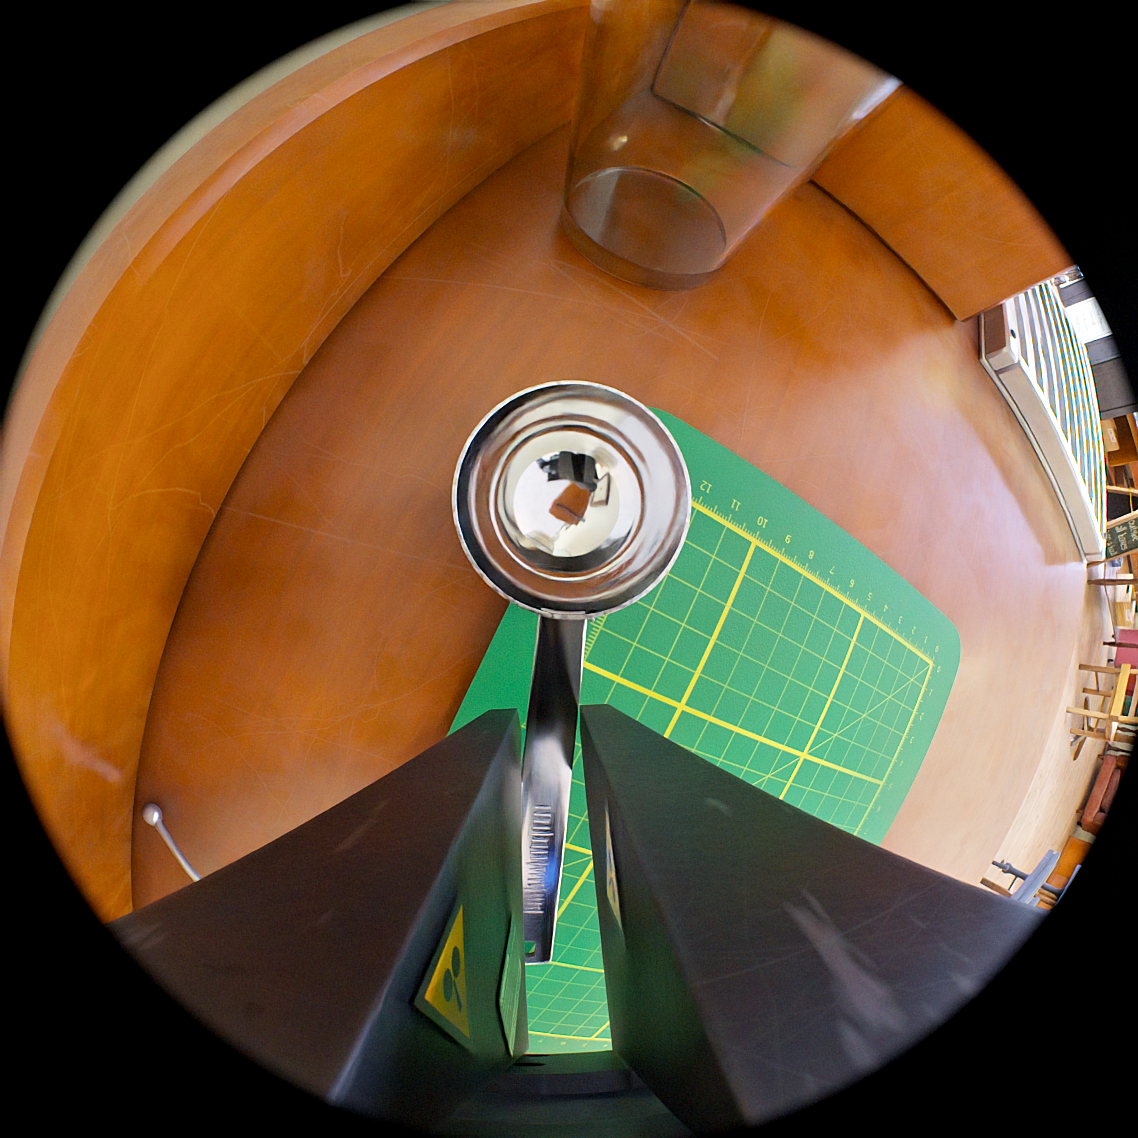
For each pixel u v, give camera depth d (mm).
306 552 102
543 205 113
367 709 104
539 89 81
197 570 96
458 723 105
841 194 127
